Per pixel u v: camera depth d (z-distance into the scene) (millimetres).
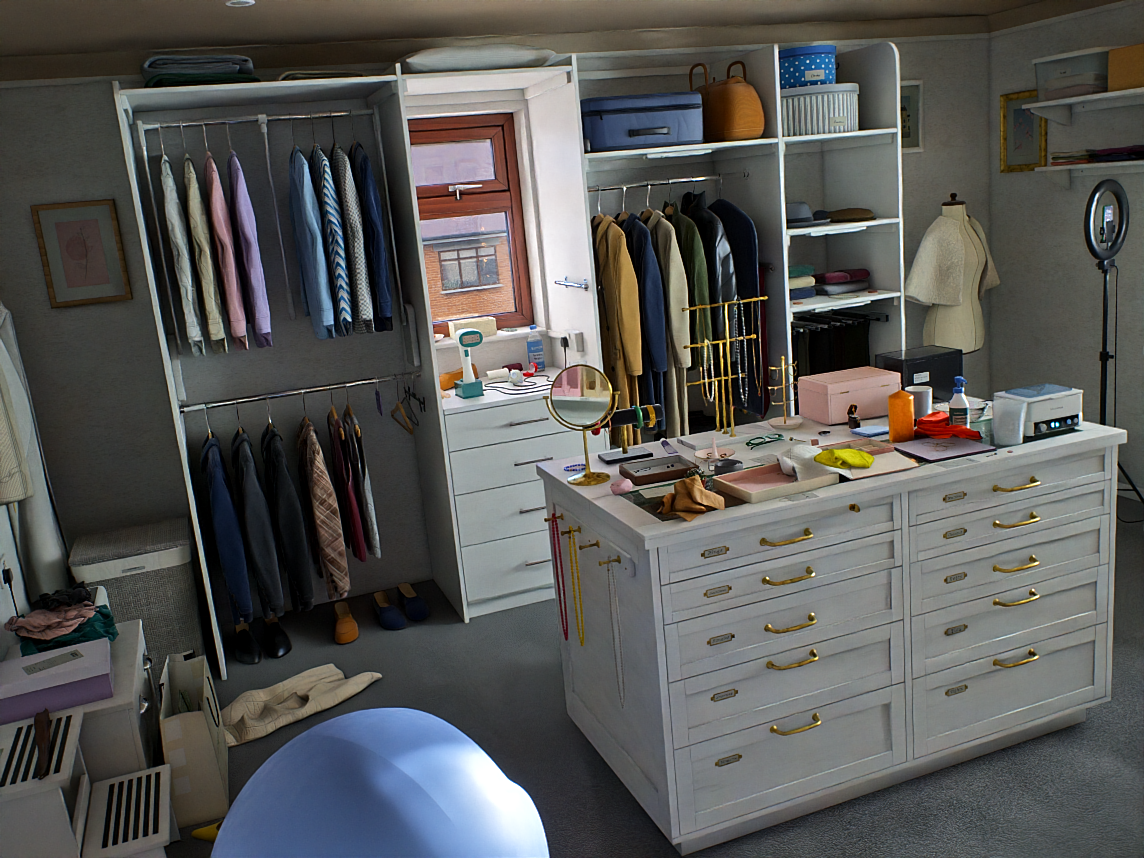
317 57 4234
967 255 4974
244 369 4371
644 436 5103
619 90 4738
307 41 4106
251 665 4090
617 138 4202
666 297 4504
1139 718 3121
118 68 3988
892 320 4872
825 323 4890
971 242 5008
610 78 4708
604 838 2791
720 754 2618
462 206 4728
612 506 2647
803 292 4818
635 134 4207
